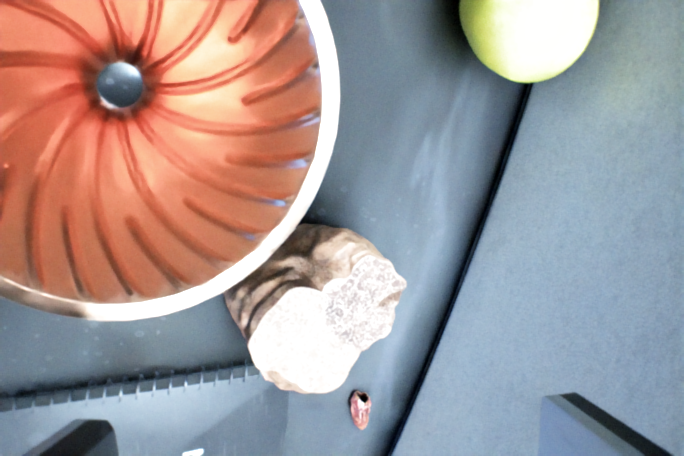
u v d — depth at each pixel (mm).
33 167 126
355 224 253
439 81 243
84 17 130
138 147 161
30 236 114
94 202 137
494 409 262
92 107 160
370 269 193
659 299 189
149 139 162
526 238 258
